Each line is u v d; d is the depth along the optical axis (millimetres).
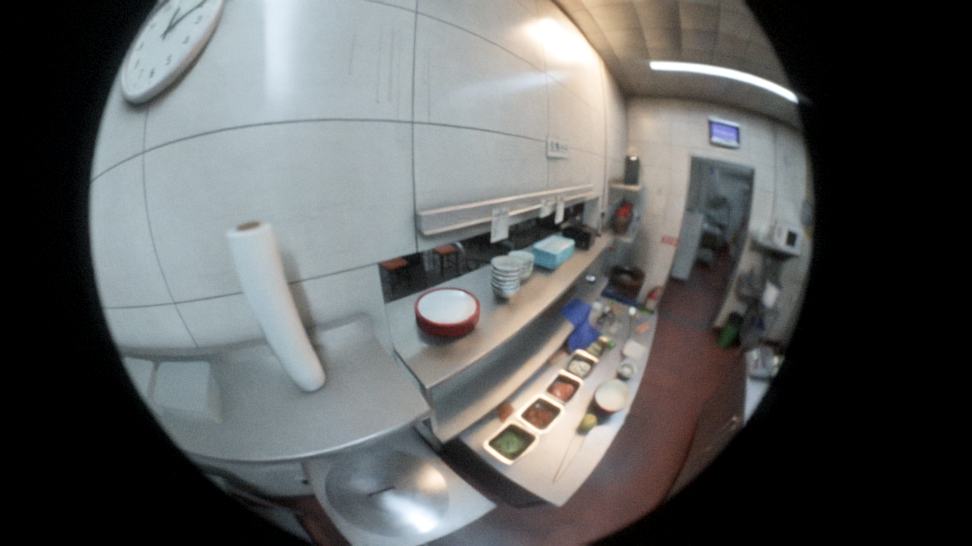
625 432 703
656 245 1976
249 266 190
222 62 177
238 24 164
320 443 155
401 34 385
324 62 309
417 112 456
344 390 271
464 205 568
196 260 211
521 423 615
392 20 361
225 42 163
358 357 356
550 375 859
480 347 539
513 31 596
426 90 457
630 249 2274
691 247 2240
